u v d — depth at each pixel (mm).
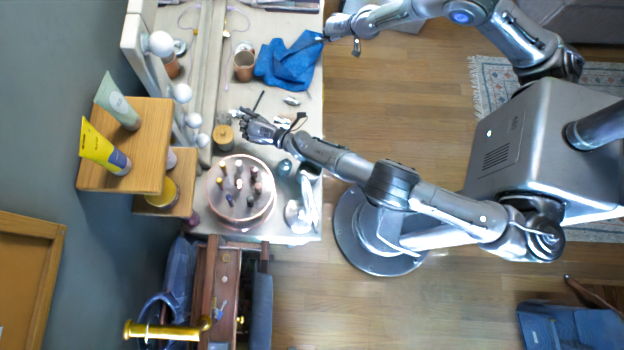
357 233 1786
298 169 1100
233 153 1214
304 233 1132
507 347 1715
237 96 1279
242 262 1842
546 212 649
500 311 1763
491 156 797
